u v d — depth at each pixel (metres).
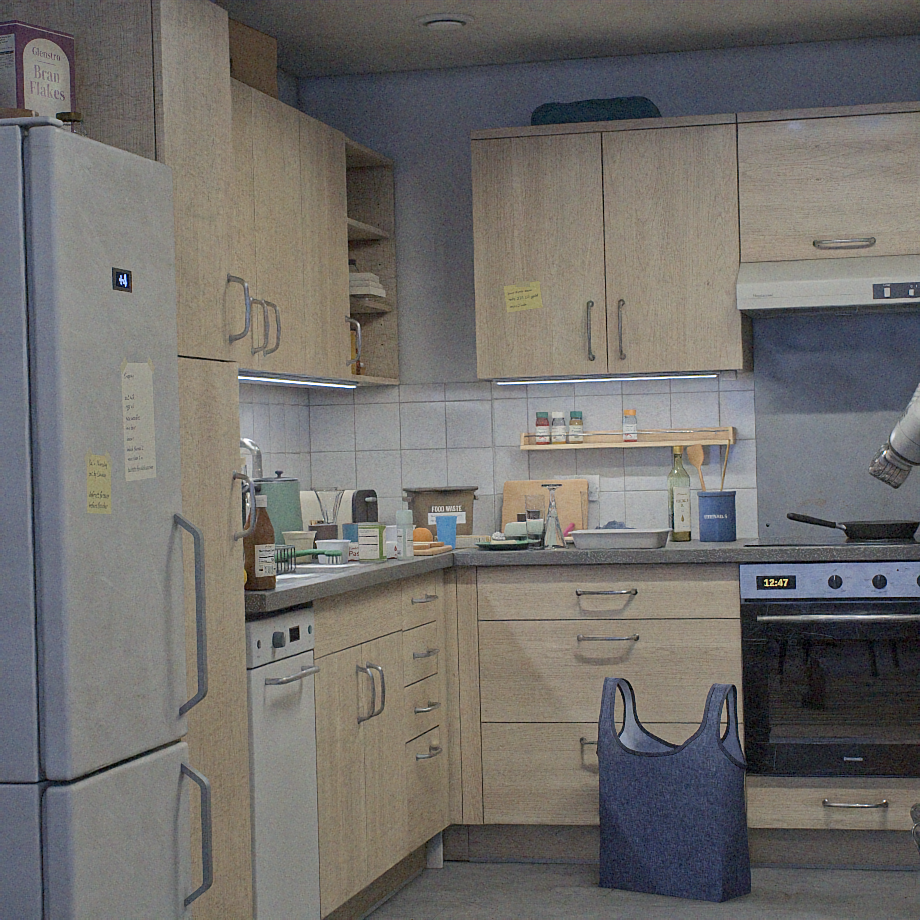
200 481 4.263
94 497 3.651
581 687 6.127
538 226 6.402
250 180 5.393
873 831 6.005
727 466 6.599
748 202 6.257
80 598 3.584
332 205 6.093
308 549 5.705
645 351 6.330
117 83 4.142
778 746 5.977
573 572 6.130
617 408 6.676
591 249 6.365
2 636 3.558
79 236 3.621
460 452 6.796
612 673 6.106
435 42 6.372
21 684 3.551
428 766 5.986
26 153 3.556
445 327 6.811
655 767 5.697
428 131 6.820
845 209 6.193
